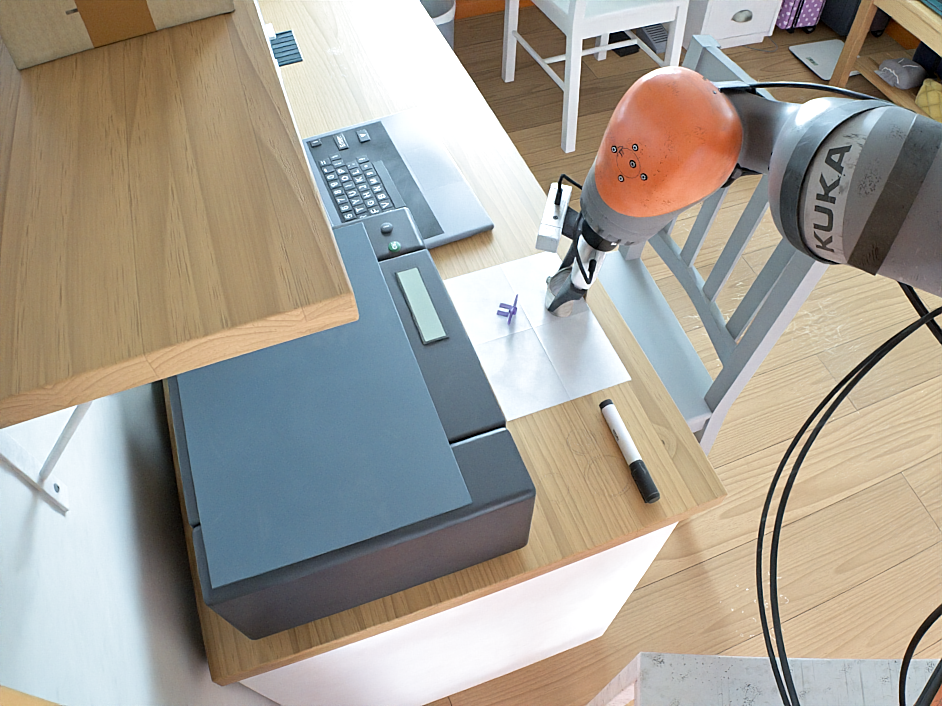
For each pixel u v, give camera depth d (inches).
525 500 24.67
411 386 26.96
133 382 12.85
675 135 23.81
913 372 69.70
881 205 19.23
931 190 18.64
